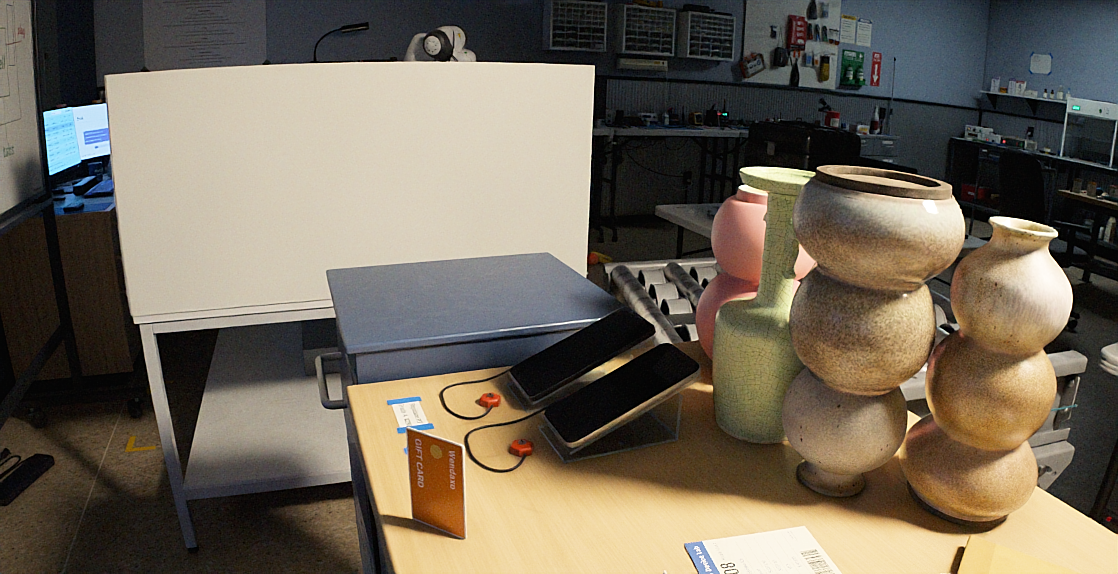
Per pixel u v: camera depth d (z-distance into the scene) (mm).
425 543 516
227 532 1907
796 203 542
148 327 1586
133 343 2834
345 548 1892
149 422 2485
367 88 1602
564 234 1899
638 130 5235
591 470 626
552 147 1813
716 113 5925
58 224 2483
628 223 6147
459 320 853
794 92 6424
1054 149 6663
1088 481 2168
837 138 2552
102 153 3593
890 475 612
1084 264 4503
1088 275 4884
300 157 1594
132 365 2774
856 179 491
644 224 6149
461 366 830
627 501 579
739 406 665
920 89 7093
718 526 545
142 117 1431
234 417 2125
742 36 6055
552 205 1862
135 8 4204
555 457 646
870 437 531
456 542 520
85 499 1966
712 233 797
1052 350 3444
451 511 521
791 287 656
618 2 5531
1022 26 6818
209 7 4404
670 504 575
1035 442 1264
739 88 6178
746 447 667
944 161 7542
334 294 934
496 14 5199
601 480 610
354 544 1912
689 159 6200
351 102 1599
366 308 884
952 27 7038
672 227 6072
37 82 2012
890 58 6799
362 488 882
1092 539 490
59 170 2925
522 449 644
